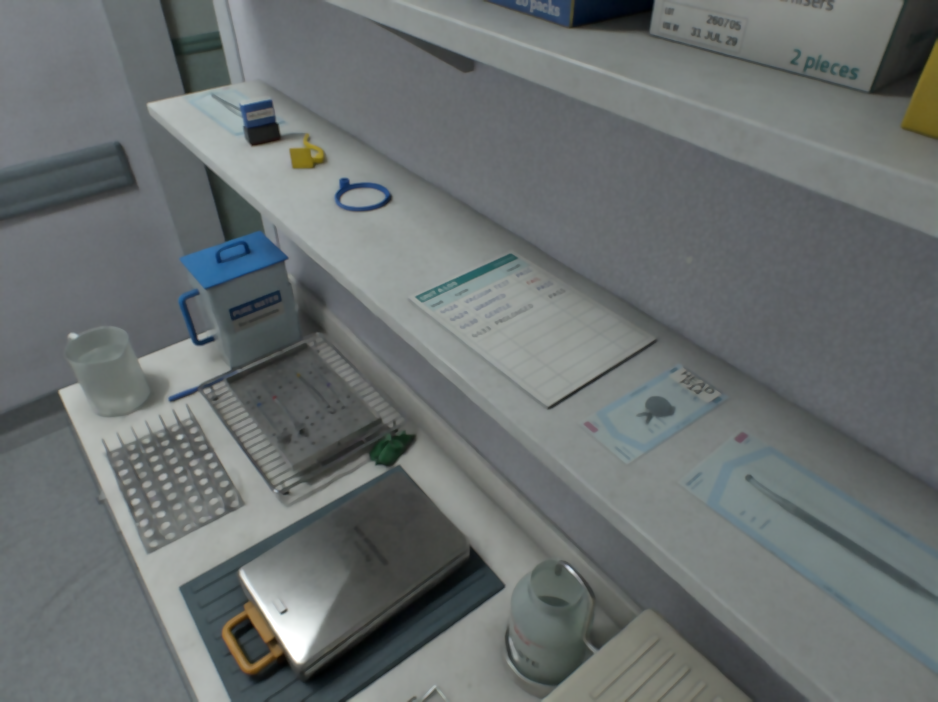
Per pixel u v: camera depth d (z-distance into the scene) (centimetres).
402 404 128.8
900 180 25.0
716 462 52.7
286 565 97.8
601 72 34.1
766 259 54.7
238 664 89.8
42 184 209.9
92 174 217.4
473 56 41.5
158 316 260.3
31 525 216.2
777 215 52.3
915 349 48.0
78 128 210.1
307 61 105.8
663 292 65.2
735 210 55.1
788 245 52.6
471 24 40.7
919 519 48.7
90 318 243.8
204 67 224.1
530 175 73.9
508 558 105.0
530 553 105.7
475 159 80.8
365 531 102.3
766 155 28.8
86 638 187.3
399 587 95.0
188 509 107.2
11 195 206.1
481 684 90.2
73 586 199.6
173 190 233.5
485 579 101.7
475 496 114.2
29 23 189.1
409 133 90.3
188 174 233.9
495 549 106.2
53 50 195.7
